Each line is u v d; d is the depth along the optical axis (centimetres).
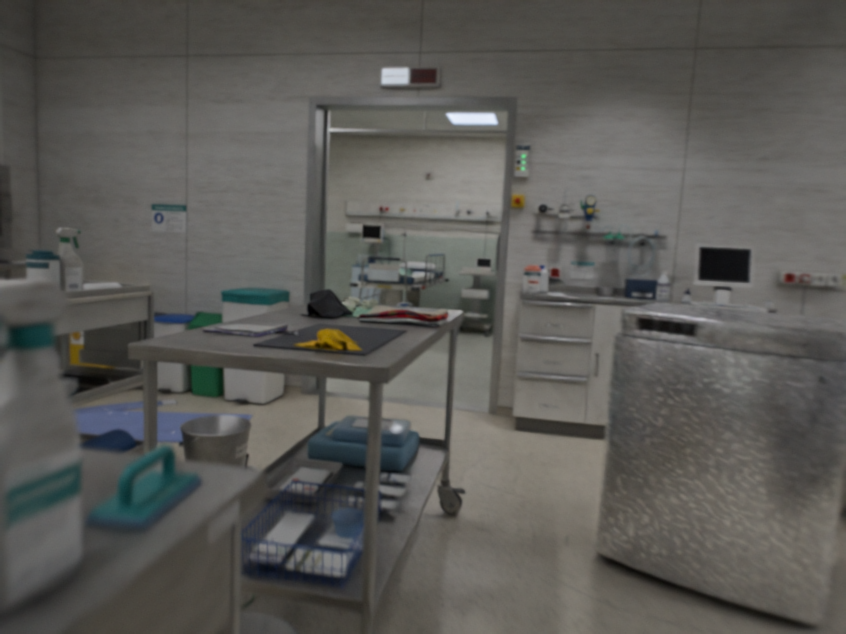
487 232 853.1
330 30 429.4
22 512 48.9
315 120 437.9
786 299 388.1
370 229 852.9
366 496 140.7
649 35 388.1
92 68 470.3
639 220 401.1
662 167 394.8
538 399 387.1
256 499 79.1
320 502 203.0
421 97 420.8
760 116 380.1
